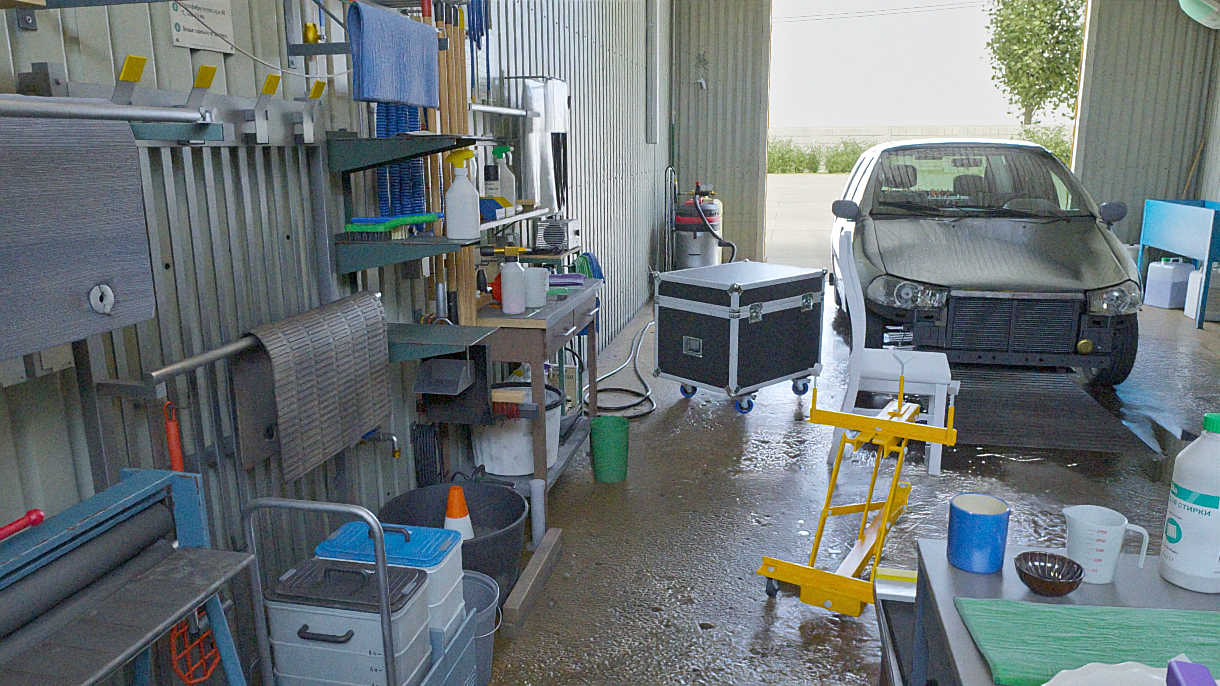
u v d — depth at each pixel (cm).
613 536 325.0
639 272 760.4
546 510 326.6
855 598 260.0
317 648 171.4
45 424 151.0
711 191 860.8
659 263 877.4
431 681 180.9
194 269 178.5
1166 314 736.4
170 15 177.0
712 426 451.7
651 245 821.5
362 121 246.9
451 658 191.8
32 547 111.7
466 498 298.3
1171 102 816.4
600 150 587.2
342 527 203.3
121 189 121.4
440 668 185.6
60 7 141.2
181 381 185.5
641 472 388.8
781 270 494.4
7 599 108.7
